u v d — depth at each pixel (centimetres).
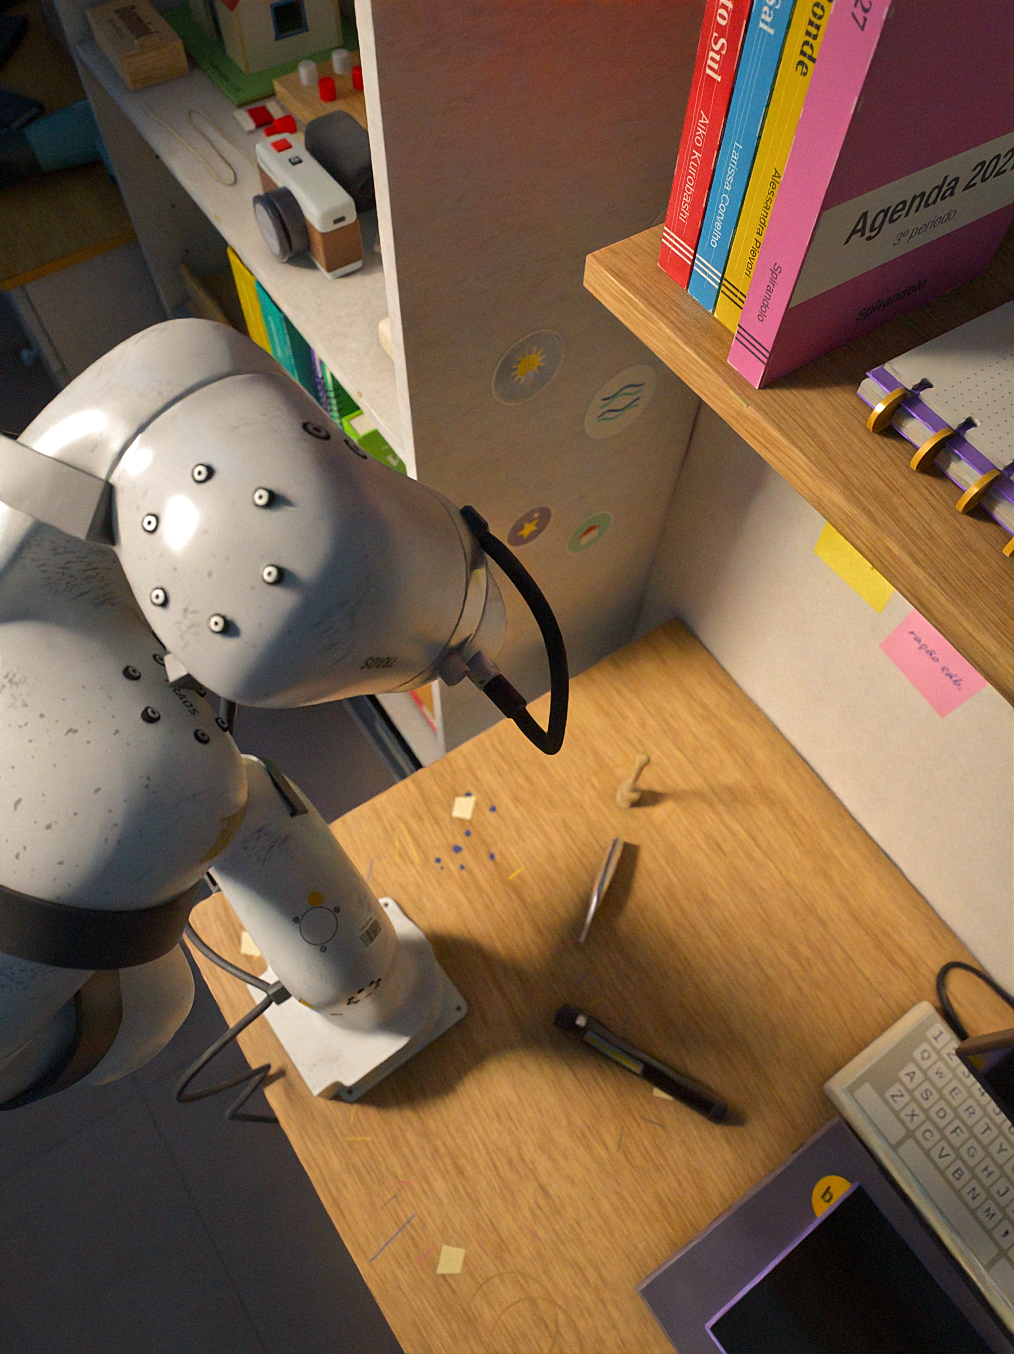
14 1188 132.7
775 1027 78.4
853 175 29.8
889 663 72.2
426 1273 68.8
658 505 86.3
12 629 25.5
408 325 49.6
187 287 113.3
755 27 30.1
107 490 23.7
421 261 46.6
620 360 64.1
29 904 24.6
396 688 30.2
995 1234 68.4
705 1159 73.3
